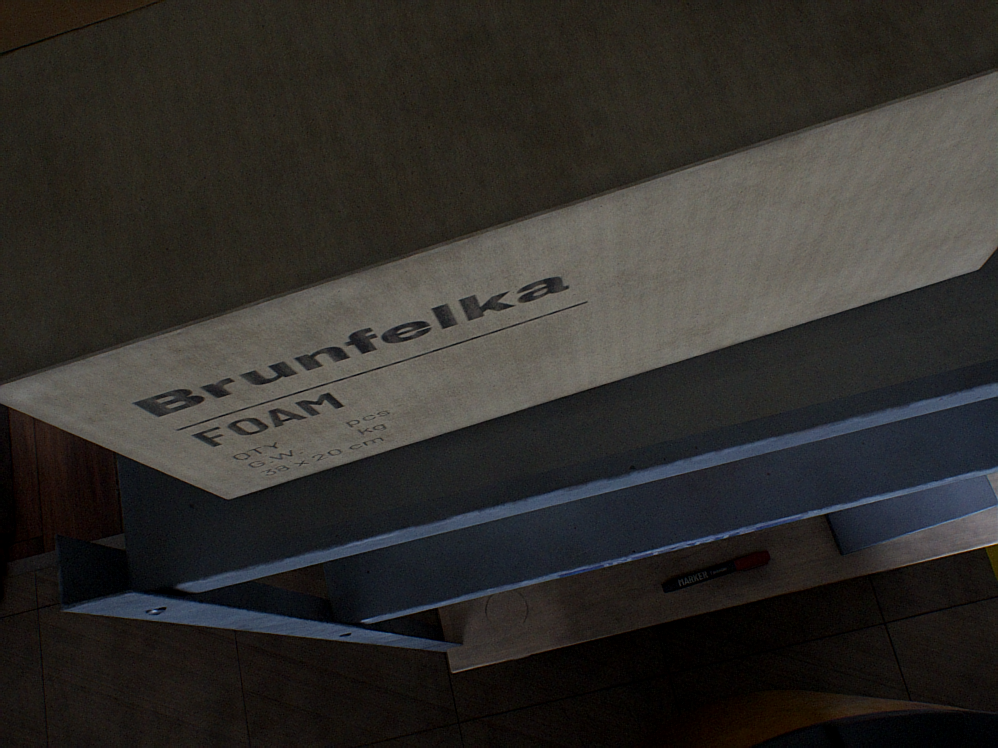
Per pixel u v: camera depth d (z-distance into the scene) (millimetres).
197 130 314
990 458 775
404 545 816
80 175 315
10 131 324
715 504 793
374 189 301
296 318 313
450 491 476
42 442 2402
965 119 311
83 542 474
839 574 1241
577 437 475
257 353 330
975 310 467
